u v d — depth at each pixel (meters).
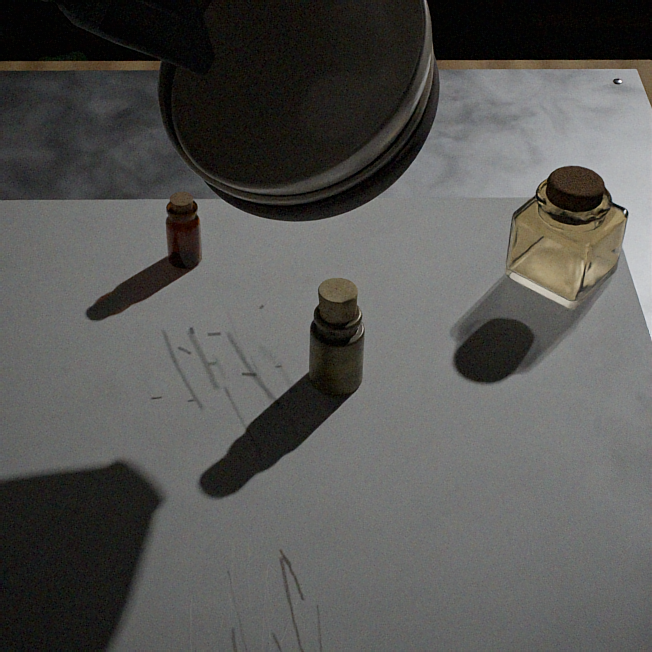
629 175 1.035
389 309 0.915
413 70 0.699
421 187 1.019
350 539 0.770
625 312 0.917
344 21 0.788
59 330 0.895
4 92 1.106
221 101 0.794
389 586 0.746
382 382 0.864
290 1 0.796
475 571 0.754
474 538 0.771
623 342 0.895
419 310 0.915
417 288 0.932
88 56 2.113
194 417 0.838
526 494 0.796
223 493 0.793
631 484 0.803
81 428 0.830
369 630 0.724
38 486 0.795
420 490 0.797
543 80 1.133
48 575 0.748
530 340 0.895
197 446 0.820
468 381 0.865
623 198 1.013
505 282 0.938
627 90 1.123
